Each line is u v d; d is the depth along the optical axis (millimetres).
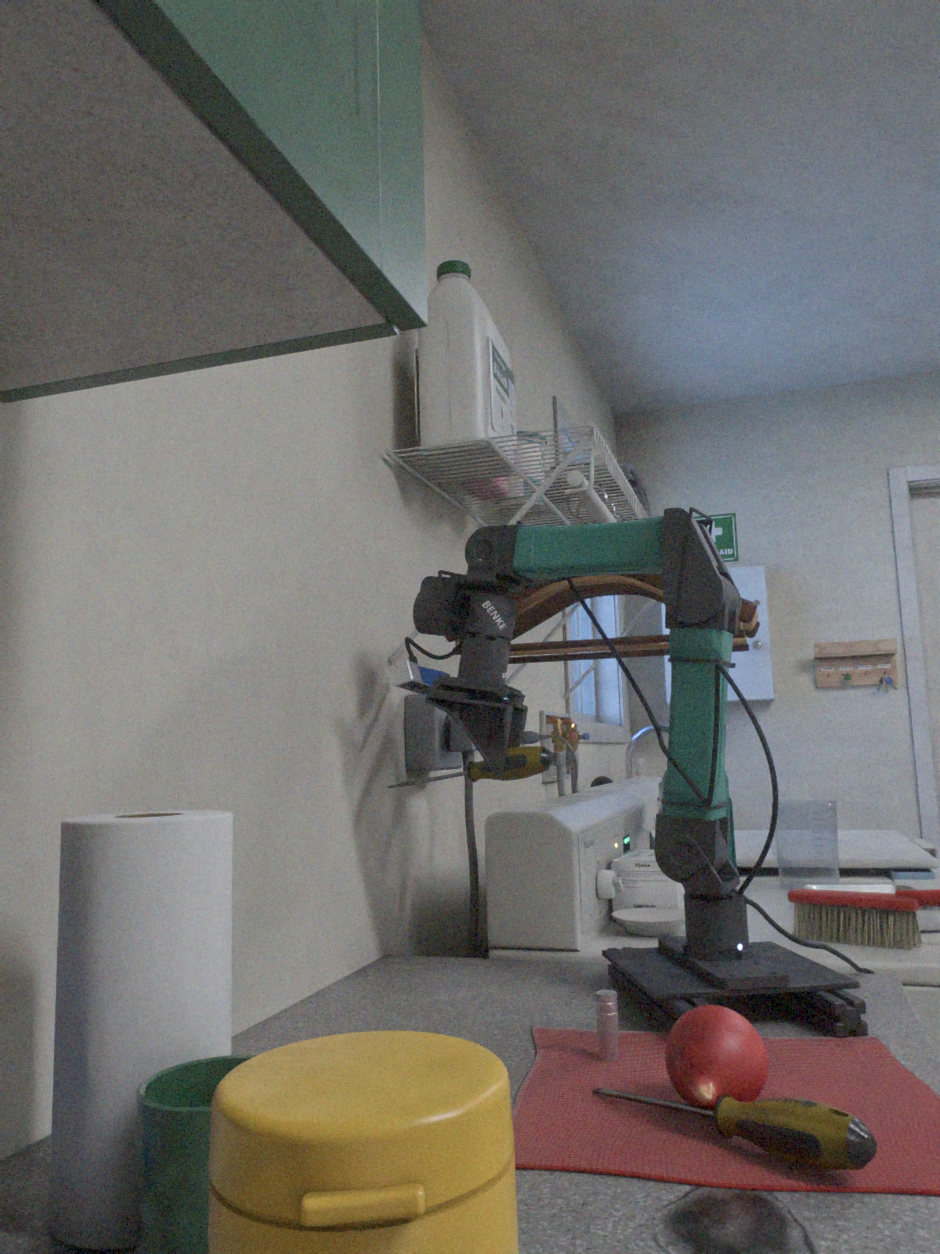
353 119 476
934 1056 775
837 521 3321
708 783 958
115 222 443
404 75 555
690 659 973
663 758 3406
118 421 799
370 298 533
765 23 1679
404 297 529
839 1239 494
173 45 337
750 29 1692
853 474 3324
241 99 369
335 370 1222
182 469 883
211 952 552
